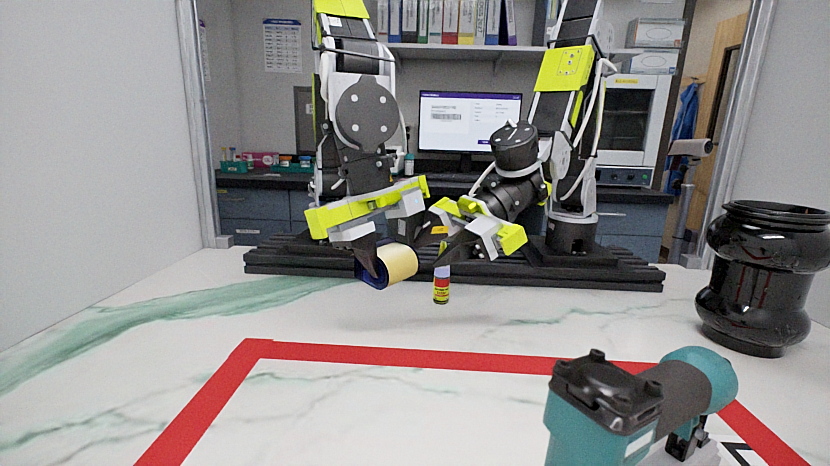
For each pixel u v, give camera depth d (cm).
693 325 58.5
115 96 61.4
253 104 219.1
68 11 53.0
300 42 209.5
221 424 36.3
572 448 20.4
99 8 57.8
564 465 20.8
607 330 56.2
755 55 73.0
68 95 53.5
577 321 58.6
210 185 83.7
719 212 80.7
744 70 73.5
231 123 212.2
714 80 290.2
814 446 36.0
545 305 63.7
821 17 62.1
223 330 52.7
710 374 27.2
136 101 65.7
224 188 170.0
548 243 75.7
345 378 43.5
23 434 34.4
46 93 50.5
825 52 61.2
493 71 207.7
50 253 51.9
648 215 164.3
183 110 78.1
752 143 74.5
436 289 62.2
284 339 51.0
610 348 51.4
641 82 160.9
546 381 44.2
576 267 69.0
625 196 160.2
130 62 64.1
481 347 50.7
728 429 37.8
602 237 167.6
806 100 64.0
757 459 34.3
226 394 40.3
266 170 199.3
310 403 39.4
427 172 209.3
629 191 166.5
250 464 32.1
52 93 51.3
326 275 72.2
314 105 65.5
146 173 68.7
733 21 274.2
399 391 41.7
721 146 78.7
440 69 209.8
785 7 68.6
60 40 52.0
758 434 37.2
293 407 38.8
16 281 47.7
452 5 174.7
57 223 52.7
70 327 52.2
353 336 52.3
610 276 70.0
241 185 166.8
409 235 48.8
